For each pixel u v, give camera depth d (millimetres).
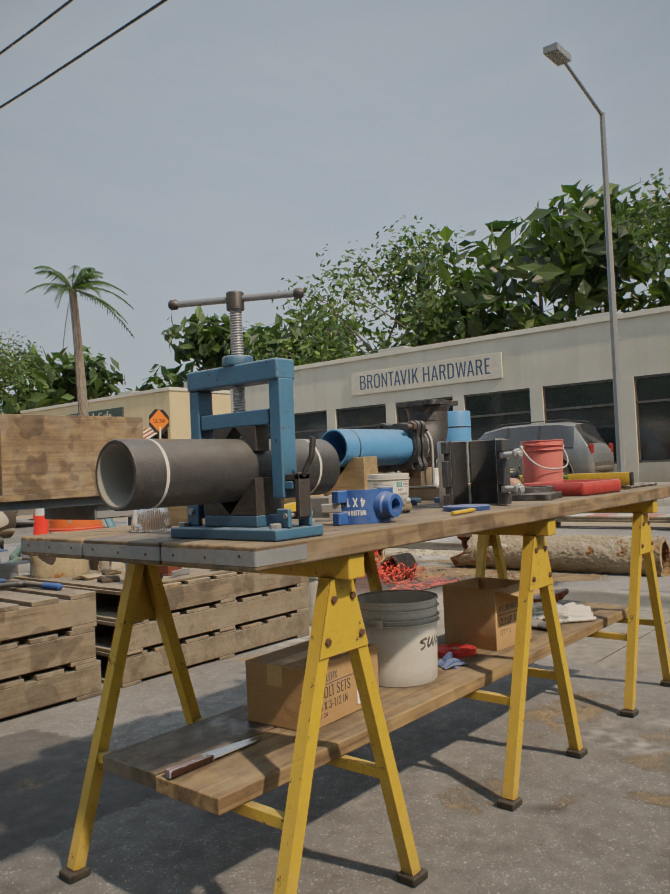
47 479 4381
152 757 1722
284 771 1628
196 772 1623
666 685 3096
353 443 2428
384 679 2186
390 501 1723
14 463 4238
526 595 2207
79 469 4537
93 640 3329
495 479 2314
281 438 1438
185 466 1351
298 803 1456
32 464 4317
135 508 1315
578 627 2843
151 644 3554
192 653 3736
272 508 1487
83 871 1812
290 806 1465
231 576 3947
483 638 2577
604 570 6097
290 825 1454
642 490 2797
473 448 2339
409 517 1879
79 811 1848
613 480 2689
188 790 1546
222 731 1874
